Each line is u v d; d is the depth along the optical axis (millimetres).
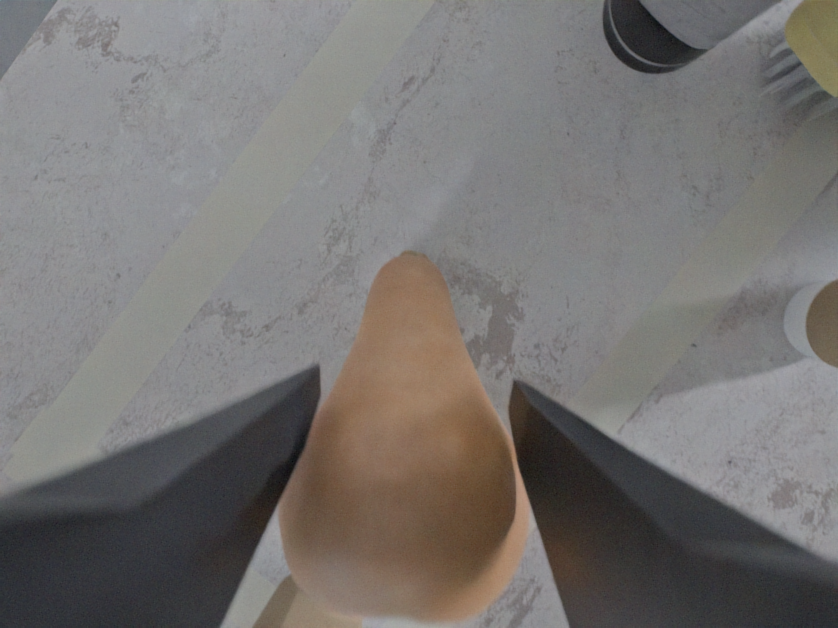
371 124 195
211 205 197
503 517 80
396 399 89
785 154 199
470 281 202
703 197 200
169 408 205
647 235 201
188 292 200
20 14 246
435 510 74
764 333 205
